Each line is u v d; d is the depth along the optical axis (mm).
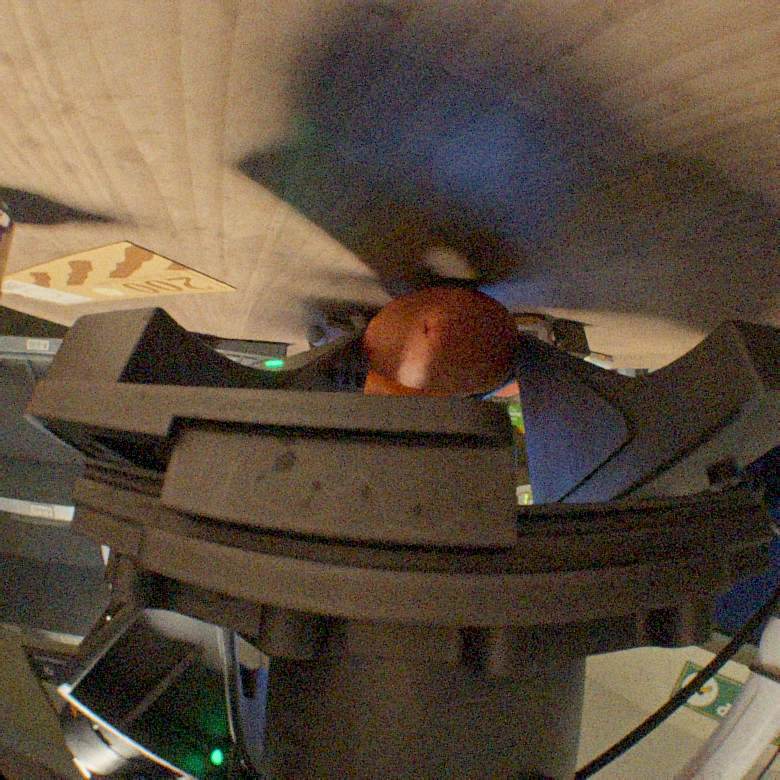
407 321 121
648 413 53
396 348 122
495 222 80
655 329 178
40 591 621
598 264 97
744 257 68
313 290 158
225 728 82
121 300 173
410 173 62
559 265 104
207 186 64
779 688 94
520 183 61
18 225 61
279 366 87
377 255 109
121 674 73
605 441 67
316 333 272
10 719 495
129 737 58
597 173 53
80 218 67
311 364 93
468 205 73
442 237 92
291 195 71
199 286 146
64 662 742
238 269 125
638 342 229
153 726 70
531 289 134
